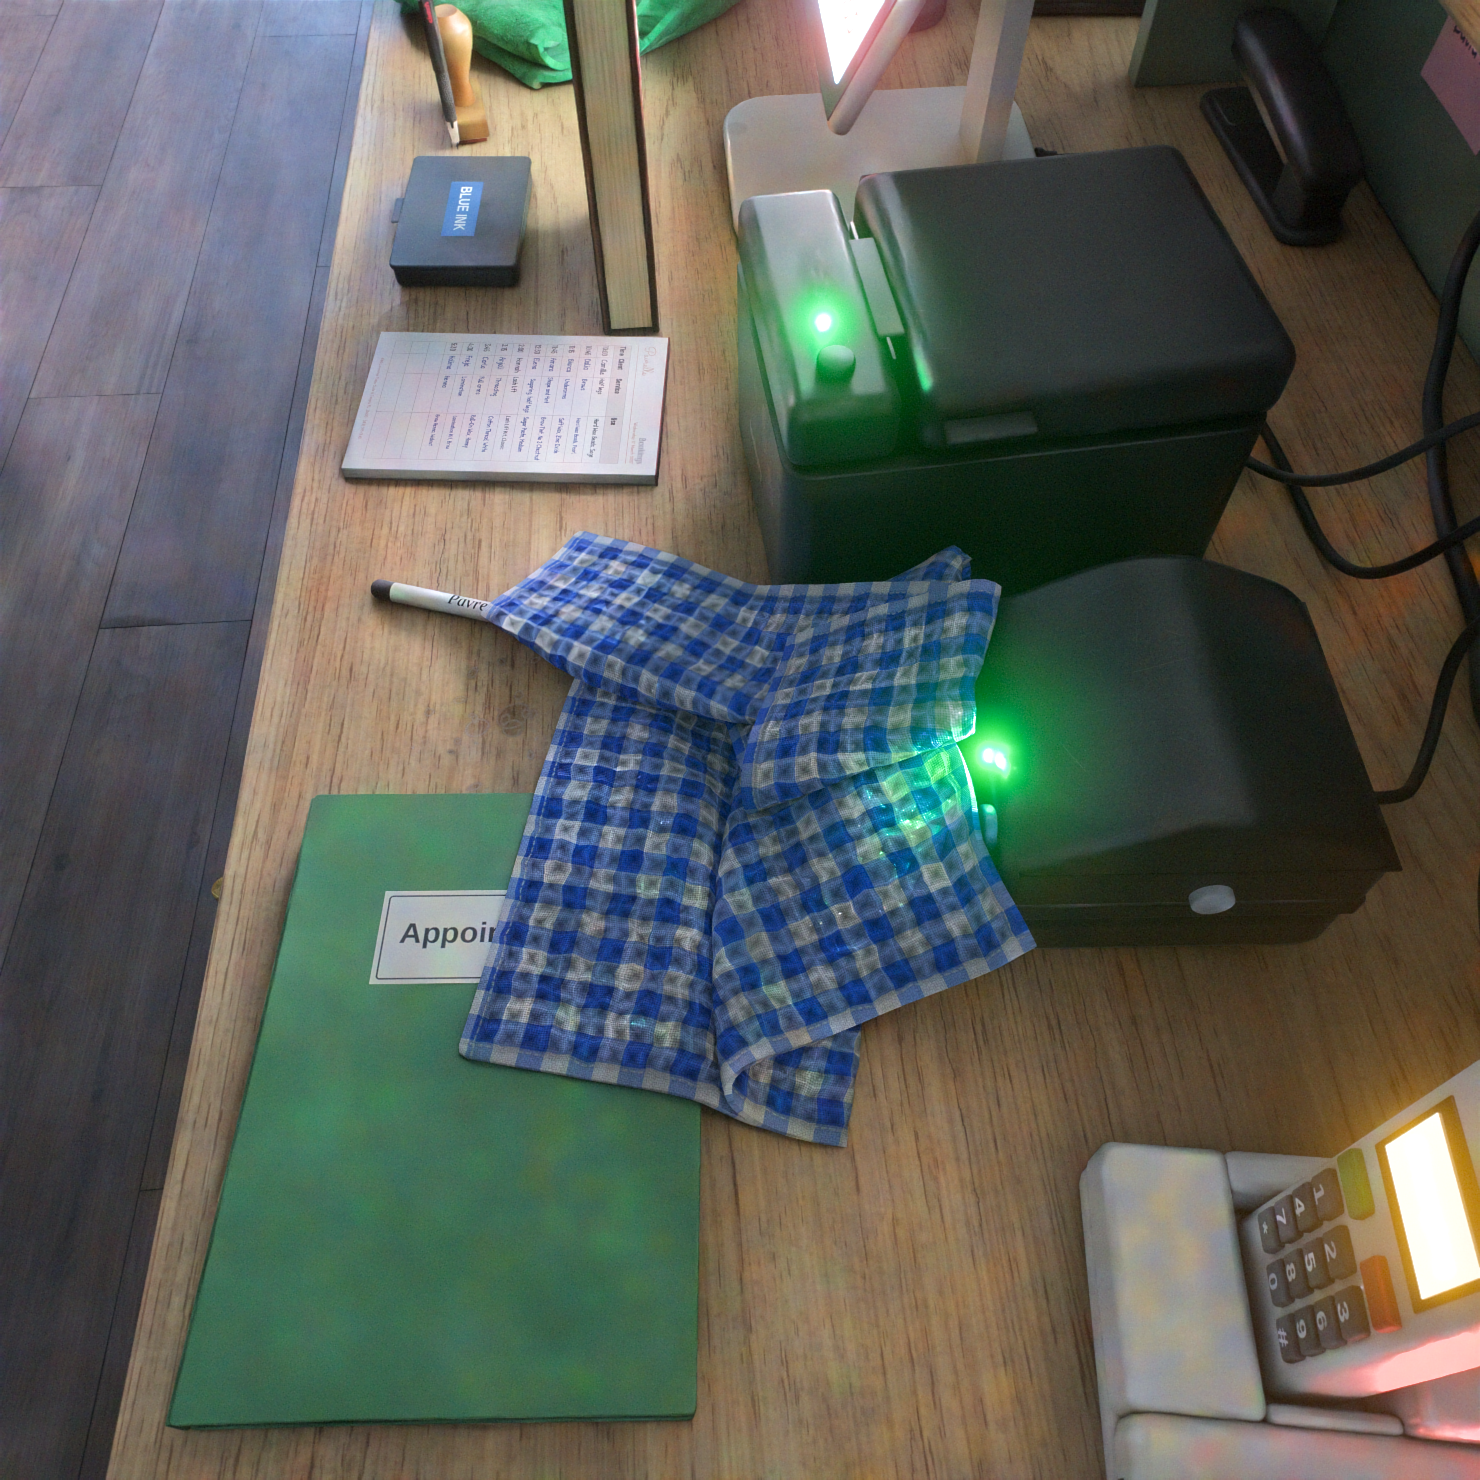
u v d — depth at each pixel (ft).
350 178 2.387
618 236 1.980
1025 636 1.408
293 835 1.584
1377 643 1.750
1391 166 2.293
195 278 6.204
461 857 1.503
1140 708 1.290
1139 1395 1.109
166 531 5.257
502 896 1.473
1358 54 2.383
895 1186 1.339
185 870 4.357
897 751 1.385
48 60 7.305
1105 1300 1.190
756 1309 1.272
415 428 1.970
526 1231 1.263
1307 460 1.953
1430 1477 1.076
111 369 5.826
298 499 1.916
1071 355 1.452
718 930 1.420
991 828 1.327
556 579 1.785
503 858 1.501
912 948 1.392
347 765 1.643
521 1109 1.331
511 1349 1.203
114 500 5.357
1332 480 1.705
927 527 1.602
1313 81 2.221
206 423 5.625
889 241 1.581
